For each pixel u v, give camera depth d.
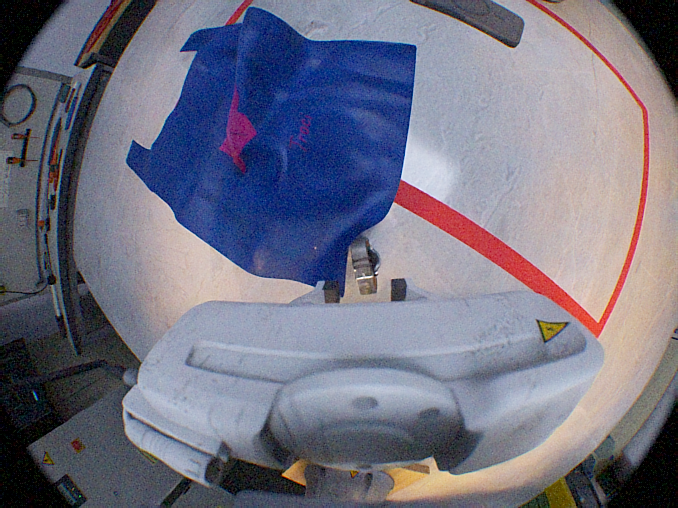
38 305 0.549
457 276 0.205
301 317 0.099
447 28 0.162
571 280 0.173
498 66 0.158
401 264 0.215
